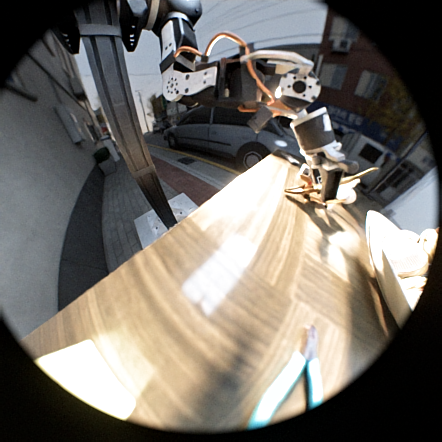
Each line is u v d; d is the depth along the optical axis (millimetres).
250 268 73
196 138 2097
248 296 56
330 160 65
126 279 62
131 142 151
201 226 108
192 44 63
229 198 140
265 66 56
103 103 76
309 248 77
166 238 96
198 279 69
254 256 81
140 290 57
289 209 123
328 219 102
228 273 72
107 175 1977
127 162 168
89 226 659
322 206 125
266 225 106
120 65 51
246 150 1470
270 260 76
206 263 79
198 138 2066
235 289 62
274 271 68
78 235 462
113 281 57
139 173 201
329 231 87
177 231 103
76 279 252
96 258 524
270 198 141
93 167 1410
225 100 105
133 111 117
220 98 107
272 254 80
